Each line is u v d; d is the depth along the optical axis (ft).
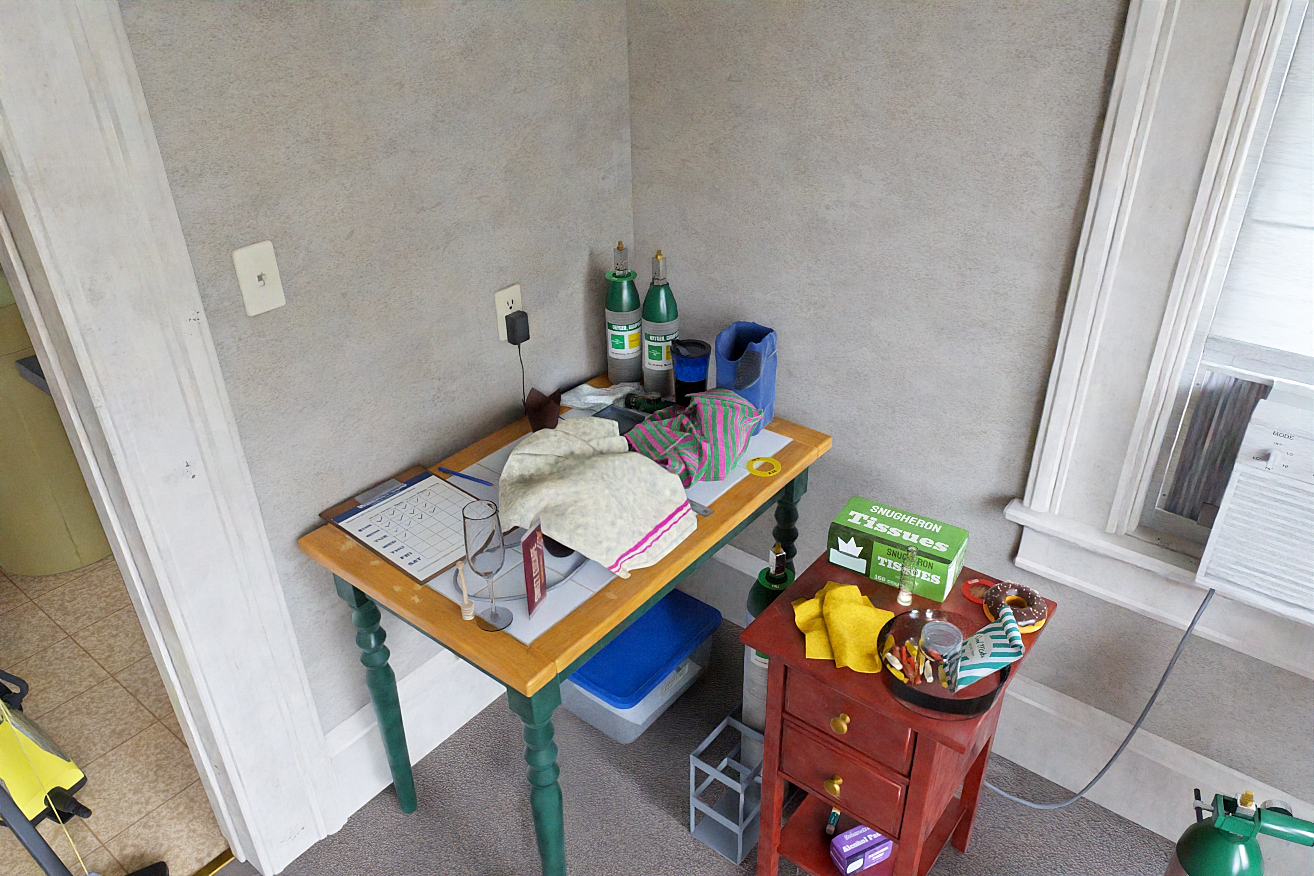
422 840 6.636
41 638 8.494
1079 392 5.644
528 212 6.484
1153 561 5.670
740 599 8.353
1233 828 4.255
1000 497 6.358
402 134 5.494
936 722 4.638
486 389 6.685
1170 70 4.699
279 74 4.807
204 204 4.706
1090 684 6.517
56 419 8.736
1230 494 5.070
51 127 4.036
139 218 4.414
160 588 5.118
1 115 3.894
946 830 6.139
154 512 4.926
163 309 4.633
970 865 6.408
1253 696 5.816
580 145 6.686
